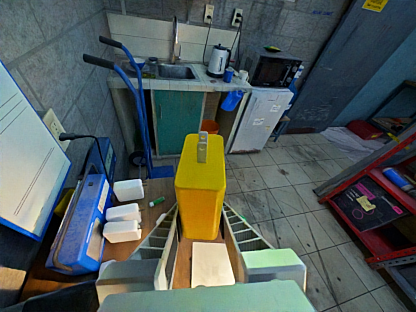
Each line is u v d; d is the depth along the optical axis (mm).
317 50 1842
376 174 1273
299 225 1504
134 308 51
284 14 1509
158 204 523
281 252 72
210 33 1472
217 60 1334
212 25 1445
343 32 1591
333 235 1482
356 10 1471
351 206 1447
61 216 424
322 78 1939
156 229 107
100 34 1063
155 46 1449
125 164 1532
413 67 2366
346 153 2454
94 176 428
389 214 1209
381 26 1632
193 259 427
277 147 2310
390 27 1660
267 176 1884
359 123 3081
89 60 633
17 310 122
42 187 354
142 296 55
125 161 1538
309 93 2060
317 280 1209
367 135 2766
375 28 1633
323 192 1707
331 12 1586
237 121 1673
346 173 1482
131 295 55
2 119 274
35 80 441
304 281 65
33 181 330
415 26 1772
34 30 453
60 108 547
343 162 2284
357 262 1343
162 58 1531
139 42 1401
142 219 483
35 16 464
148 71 1224
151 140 1918
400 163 1422
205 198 94
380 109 2851
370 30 1636
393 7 1523
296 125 2467
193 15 1363
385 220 1233
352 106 2697
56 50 551
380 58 1918
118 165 1263
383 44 1787
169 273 87
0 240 315
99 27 1054
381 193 1244
